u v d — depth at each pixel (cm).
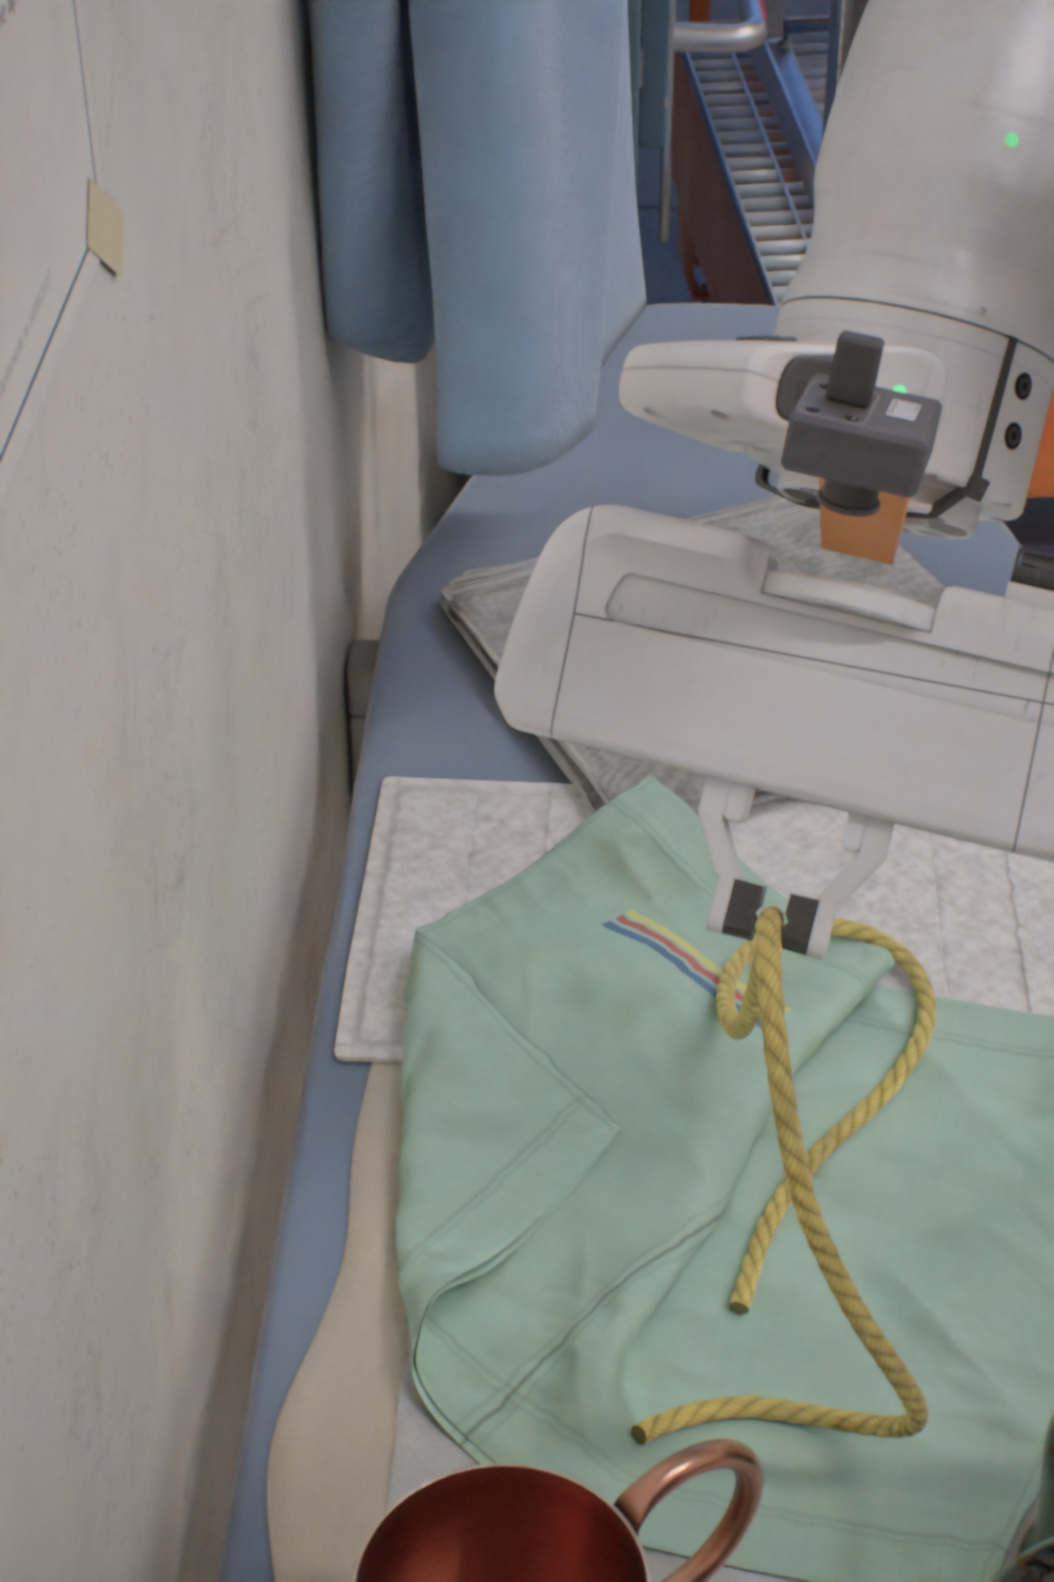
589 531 78.1
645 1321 92.6
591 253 119.0
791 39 307.9
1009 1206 98.4
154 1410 86.2
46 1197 69.5
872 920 111.5
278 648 109.7
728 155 283.6
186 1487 92.9
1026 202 75.2
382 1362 92.9
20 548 64.6
